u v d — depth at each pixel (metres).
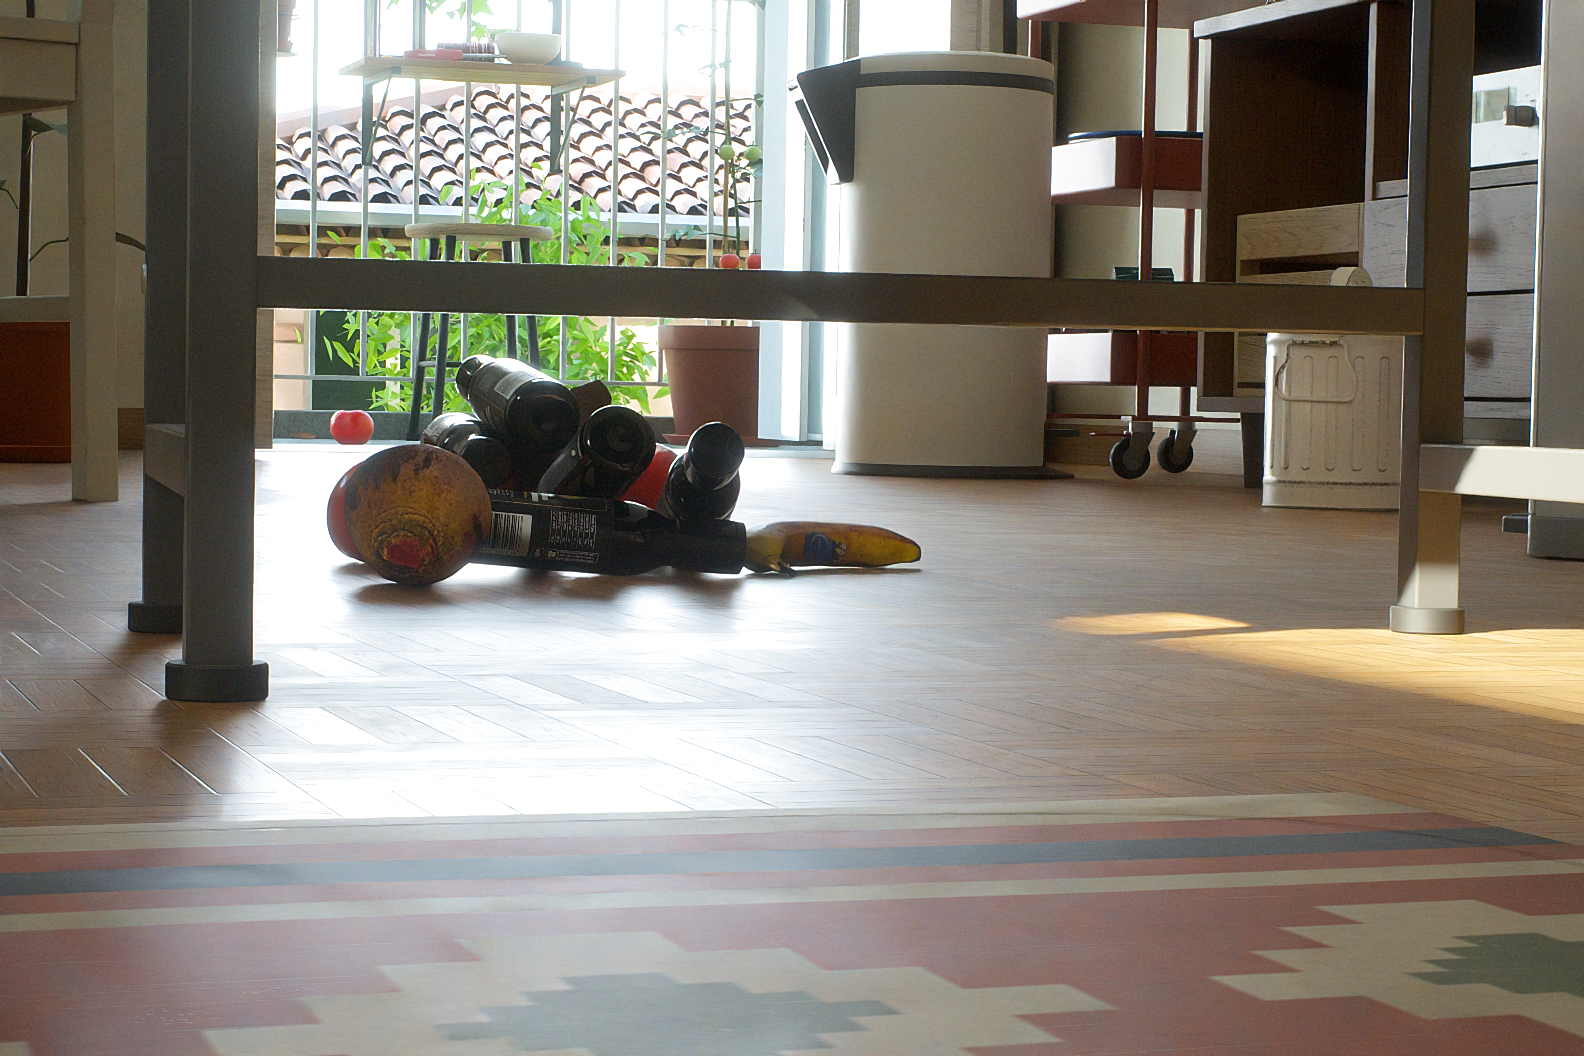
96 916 0.656
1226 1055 0.540
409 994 0.584
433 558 1.868
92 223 3.121
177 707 1.155
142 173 5.511
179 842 0.763
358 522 1.877
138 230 5.514
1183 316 1.606
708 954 0.627
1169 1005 0.582
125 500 3.160
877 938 0.647
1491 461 1.560
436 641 1.477
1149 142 4.713
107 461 3.130
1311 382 3.540
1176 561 2.342
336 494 2.121
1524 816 0.918
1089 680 1.336
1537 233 2.493
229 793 0.915
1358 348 3.524
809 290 1.561
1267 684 1.333
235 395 1.176
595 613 1.682
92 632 1.493
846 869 0.739
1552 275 2.475
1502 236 3.669
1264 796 0.892
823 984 0.598
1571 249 2.457
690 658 1.408
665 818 0.822
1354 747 1.094
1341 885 0.730
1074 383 4.877
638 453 2.002
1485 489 1.566
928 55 4.625
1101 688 1.300
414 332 7.087
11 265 5.451
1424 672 1.408
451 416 2.162
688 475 2.004
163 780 0.943
